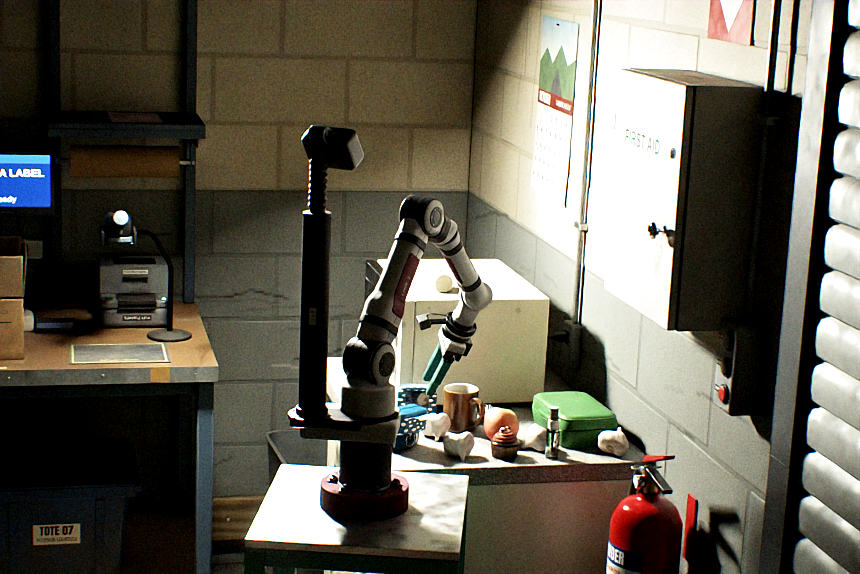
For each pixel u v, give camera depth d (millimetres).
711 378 3133
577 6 3920
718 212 2920
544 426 3560
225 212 4821
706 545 3162
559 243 4081
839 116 2487
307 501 3044
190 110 4685
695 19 3195
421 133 4903
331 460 4154
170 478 4969
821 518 2558
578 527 3424
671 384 3337
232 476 5014
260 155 4807
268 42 4736
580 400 3598
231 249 4850
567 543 3427
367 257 4953
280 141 4812
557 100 4071
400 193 4931
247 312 4906
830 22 2483
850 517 2462
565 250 4026
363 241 4938
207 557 4277
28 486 4263
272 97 4775
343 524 2933
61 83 4630
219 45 4706
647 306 3048
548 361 4178
